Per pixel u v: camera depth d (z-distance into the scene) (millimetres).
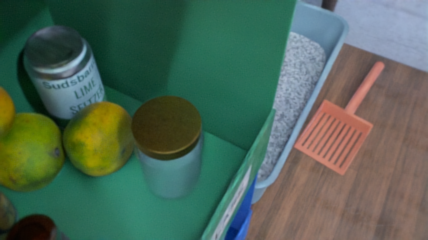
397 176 772
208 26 368
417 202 744
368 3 870
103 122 419
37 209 447
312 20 874
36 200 453
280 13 319
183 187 465
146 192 461
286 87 825
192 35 387
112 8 416
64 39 428
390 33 895
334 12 922
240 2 330
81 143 413
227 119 464
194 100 468
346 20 923
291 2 307
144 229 437
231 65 392
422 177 772
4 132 379
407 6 835
